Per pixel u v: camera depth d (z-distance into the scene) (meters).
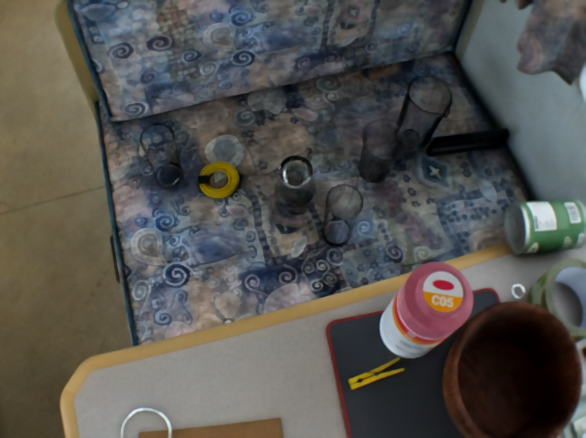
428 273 0.548
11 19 2.010
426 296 0.537
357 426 0.617
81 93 1.792
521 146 1.081
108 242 1.524
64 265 1.494
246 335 0.681
